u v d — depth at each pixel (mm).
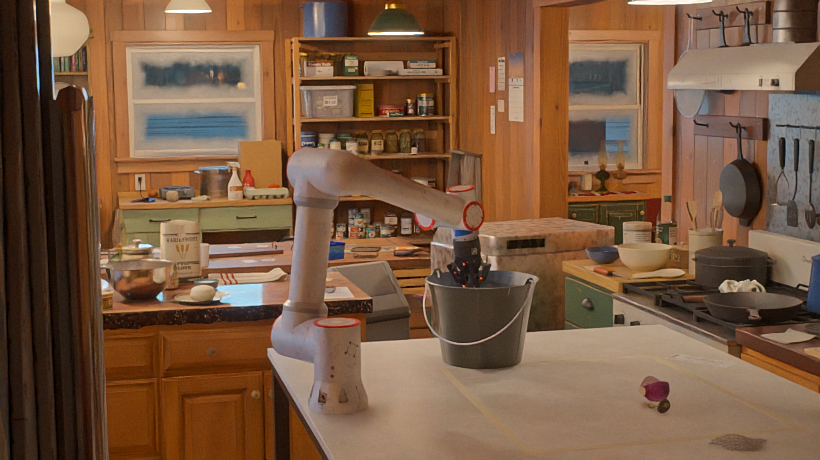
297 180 3079
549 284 5869
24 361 467
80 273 532
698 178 5471
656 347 3656
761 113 4927
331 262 6452
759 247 4819
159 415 4285
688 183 5566
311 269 3070
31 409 486
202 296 4343
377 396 3123
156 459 4288
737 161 5014
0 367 454
